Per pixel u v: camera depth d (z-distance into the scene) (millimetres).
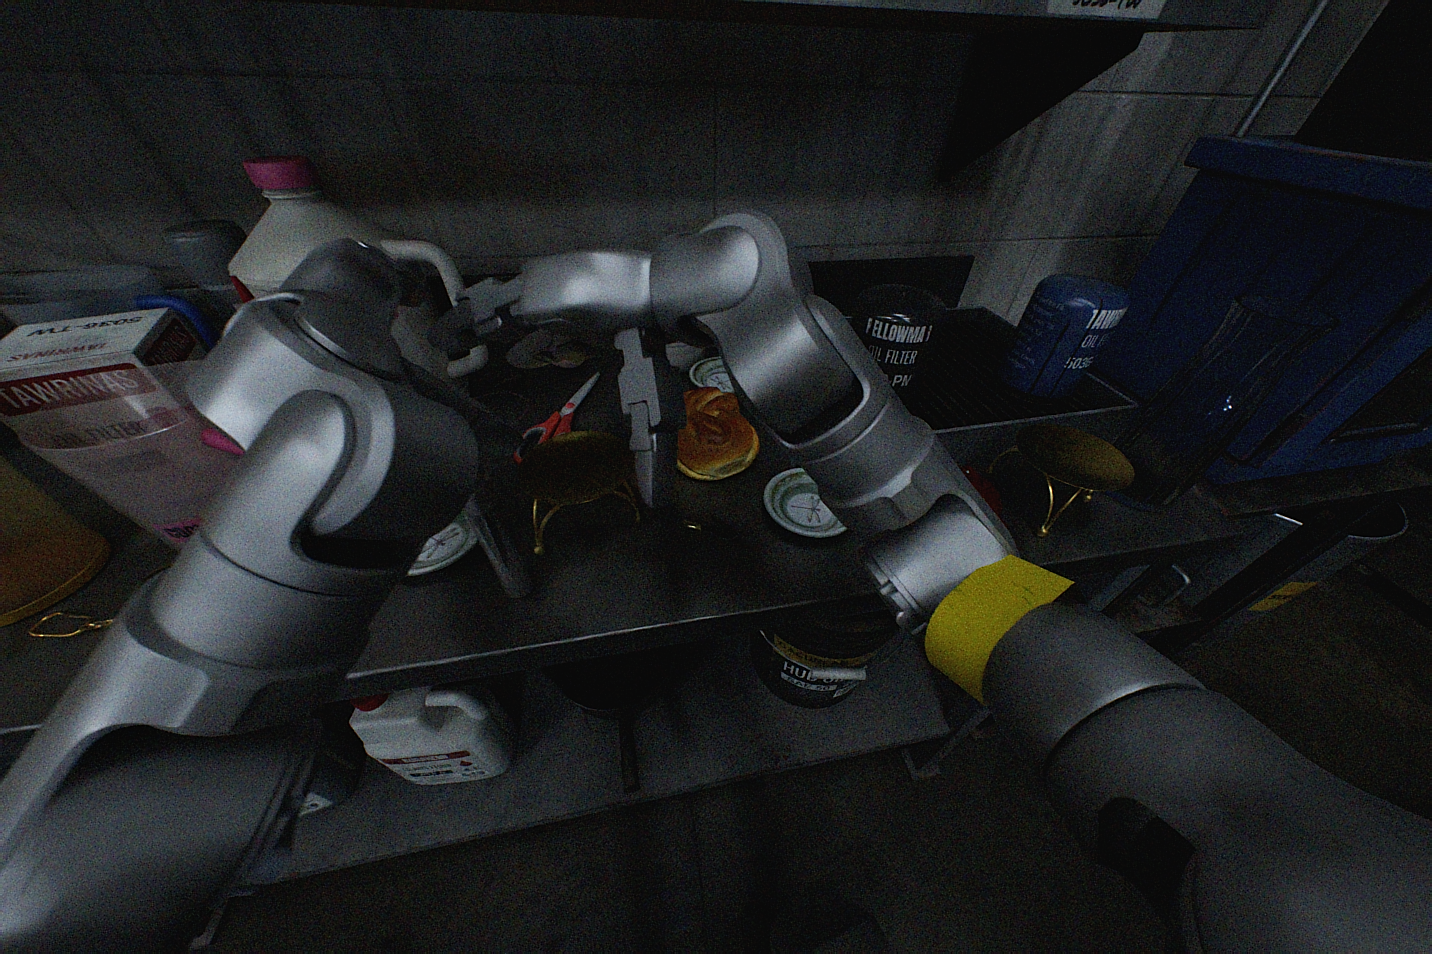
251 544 137
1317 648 1371
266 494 137
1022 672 174
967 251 827
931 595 229
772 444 562
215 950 861
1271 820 111
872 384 201
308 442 138
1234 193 597
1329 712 1234
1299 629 1416
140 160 551
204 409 153
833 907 440
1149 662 156
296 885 930
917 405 571
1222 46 686
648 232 707
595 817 1025
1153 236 877
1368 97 494
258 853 158
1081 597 206
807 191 711
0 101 500
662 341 260
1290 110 768
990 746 1151
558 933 889
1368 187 480
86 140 531
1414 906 92
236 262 434
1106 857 159
